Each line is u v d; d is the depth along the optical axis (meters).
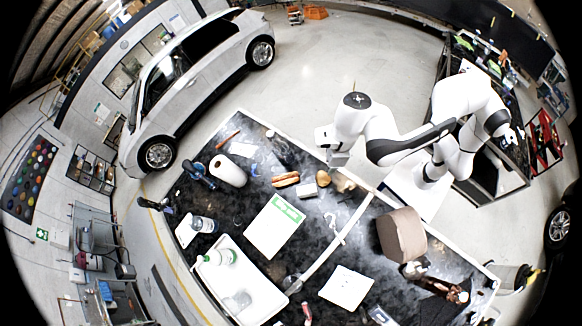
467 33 1.295
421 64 2.042
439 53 2.070
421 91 1.807
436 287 0.353
